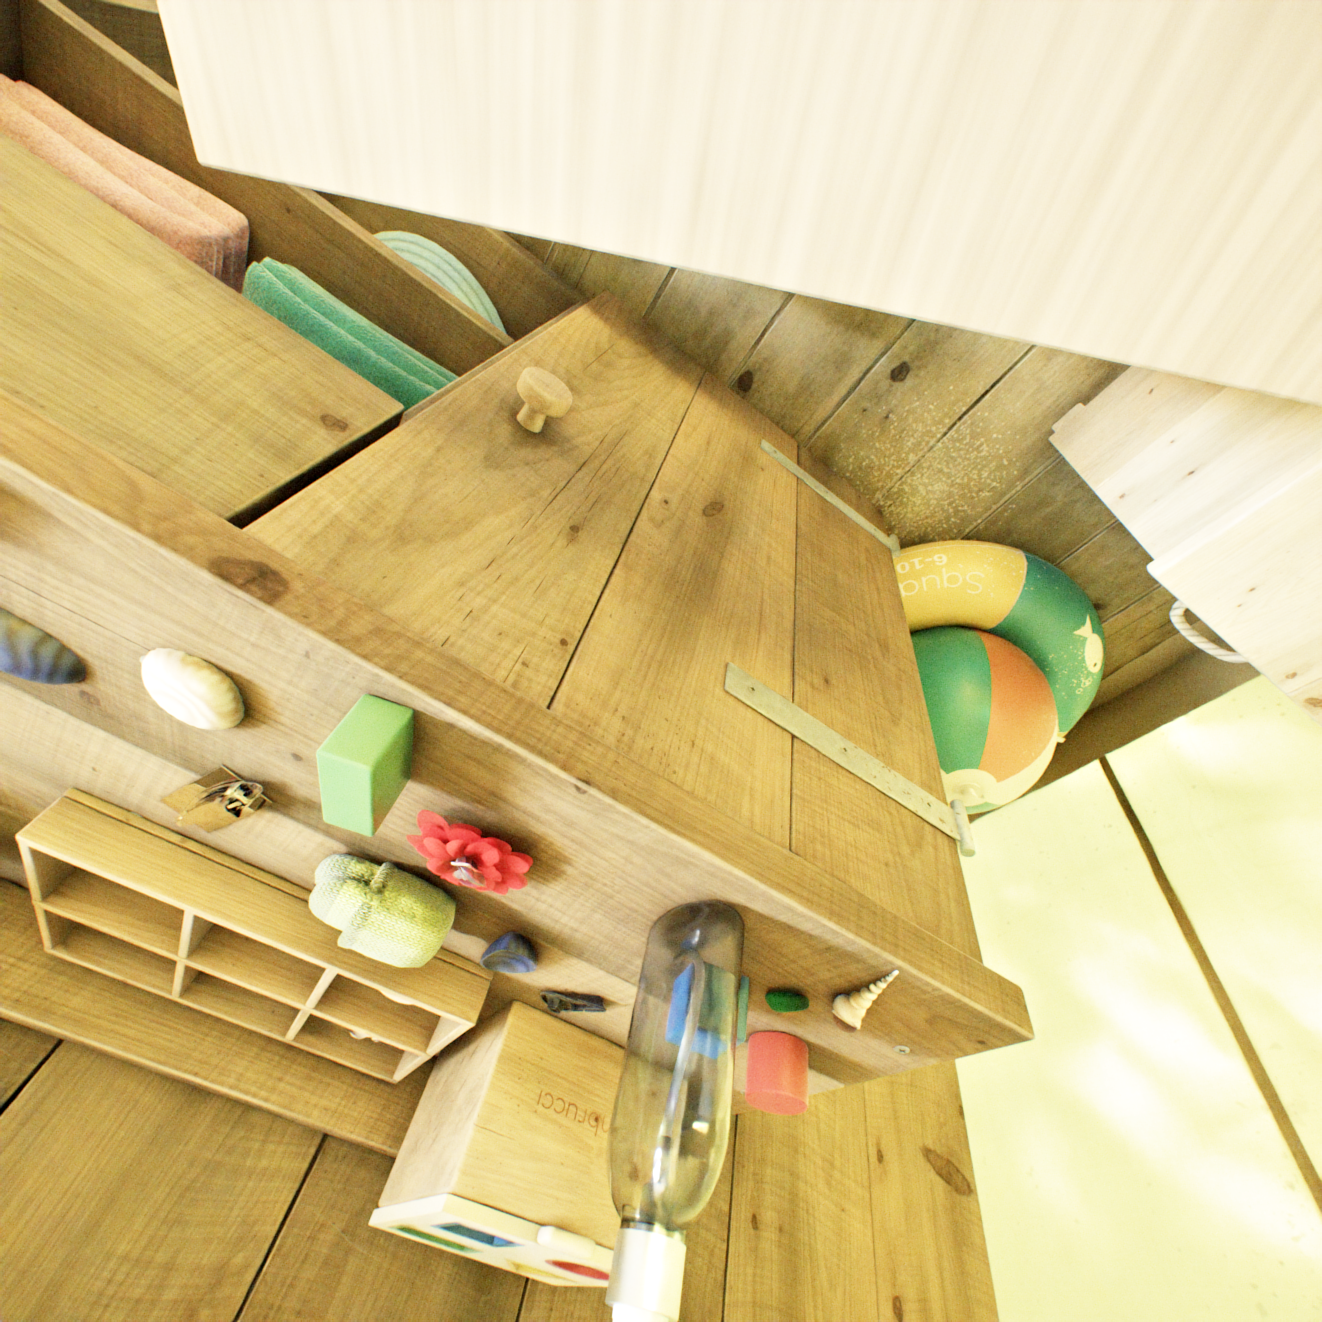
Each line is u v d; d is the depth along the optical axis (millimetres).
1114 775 980
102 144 483
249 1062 464
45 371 254
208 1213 425
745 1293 577
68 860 328
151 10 558
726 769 345
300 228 533
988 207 259
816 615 532
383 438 349
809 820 360
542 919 351
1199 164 240
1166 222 252
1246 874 770
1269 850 763
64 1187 398
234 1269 417
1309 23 214
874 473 895
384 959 332
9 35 477
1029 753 810
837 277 283
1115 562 916
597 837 292
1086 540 908
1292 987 681
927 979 322
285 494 297
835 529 696
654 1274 215
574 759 275
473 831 287
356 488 313
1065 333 281
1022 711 803
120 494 229
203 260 502
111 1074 438
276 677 259
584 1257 356
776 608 497
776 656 451
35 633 264
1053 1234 739
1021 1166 804
